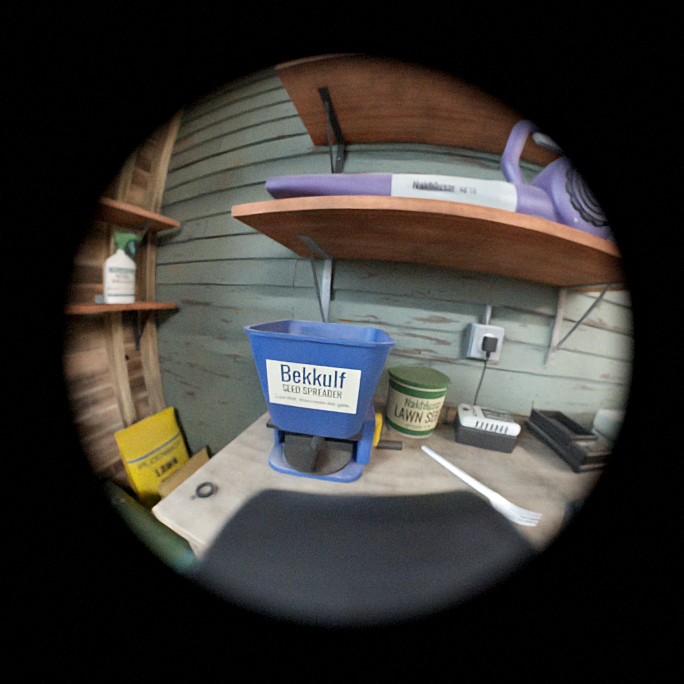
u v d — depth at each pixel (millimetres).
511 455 330
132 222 515
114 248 526
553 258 278
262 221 315
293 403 230
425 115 356
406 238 346
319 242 425
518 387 524
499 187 258
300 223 321
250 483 245
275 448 310
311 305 610
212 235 638
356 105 355
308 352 206
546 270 349
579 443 271
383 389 612
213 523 175
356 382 214
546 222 203
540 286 471
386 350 210
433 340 558
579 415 487
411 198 237
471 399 563
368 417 286
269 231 366
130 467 528
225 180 598
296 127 519
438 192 286
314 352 206
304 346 204
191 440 851
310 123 420
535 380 512
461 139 406
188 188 636
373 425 281
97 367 569
